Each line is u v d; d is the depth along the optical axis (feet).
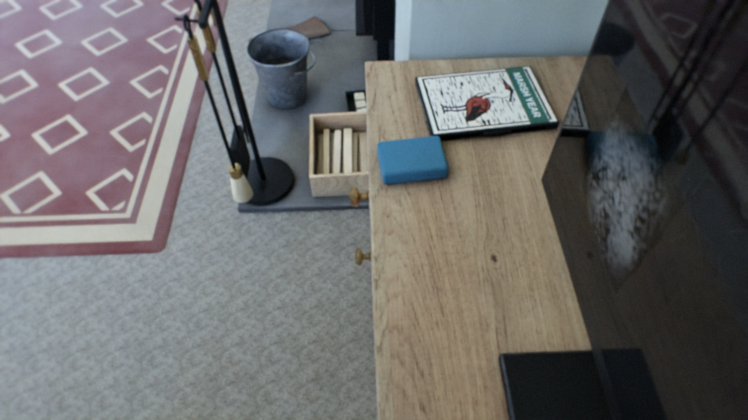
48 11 5.910
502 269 2.007
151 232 3.999
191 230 4.031
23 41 5.557
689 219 1.089
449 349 1.812
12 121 4.785
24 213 4.124
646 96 1.240
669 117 1.149
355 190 2.694
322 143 4.393
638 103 1.278
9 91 5.049
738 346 0.953
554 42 2.901
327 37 5.458
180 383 3.300
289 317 3.574
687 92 1.081
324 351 3.423
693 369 1.091
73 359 3.402
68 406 3.216
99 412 3.193
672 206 1.149
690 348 1.099
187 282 3.749
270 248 3.922
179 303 3.647
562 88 2.659
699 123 1.045
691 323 1.093
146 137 4.636
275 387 3.280
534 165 2.336
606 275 1.485
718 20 0.977
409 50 2.913
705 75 1.021
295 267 3.818
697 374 1.078
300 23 5.534
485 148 2.403
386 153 2.281
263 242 3.956
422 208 2.193
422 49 2.909
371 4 4.531
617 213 1.407
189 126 4.717
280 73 4.370
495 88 2.591
